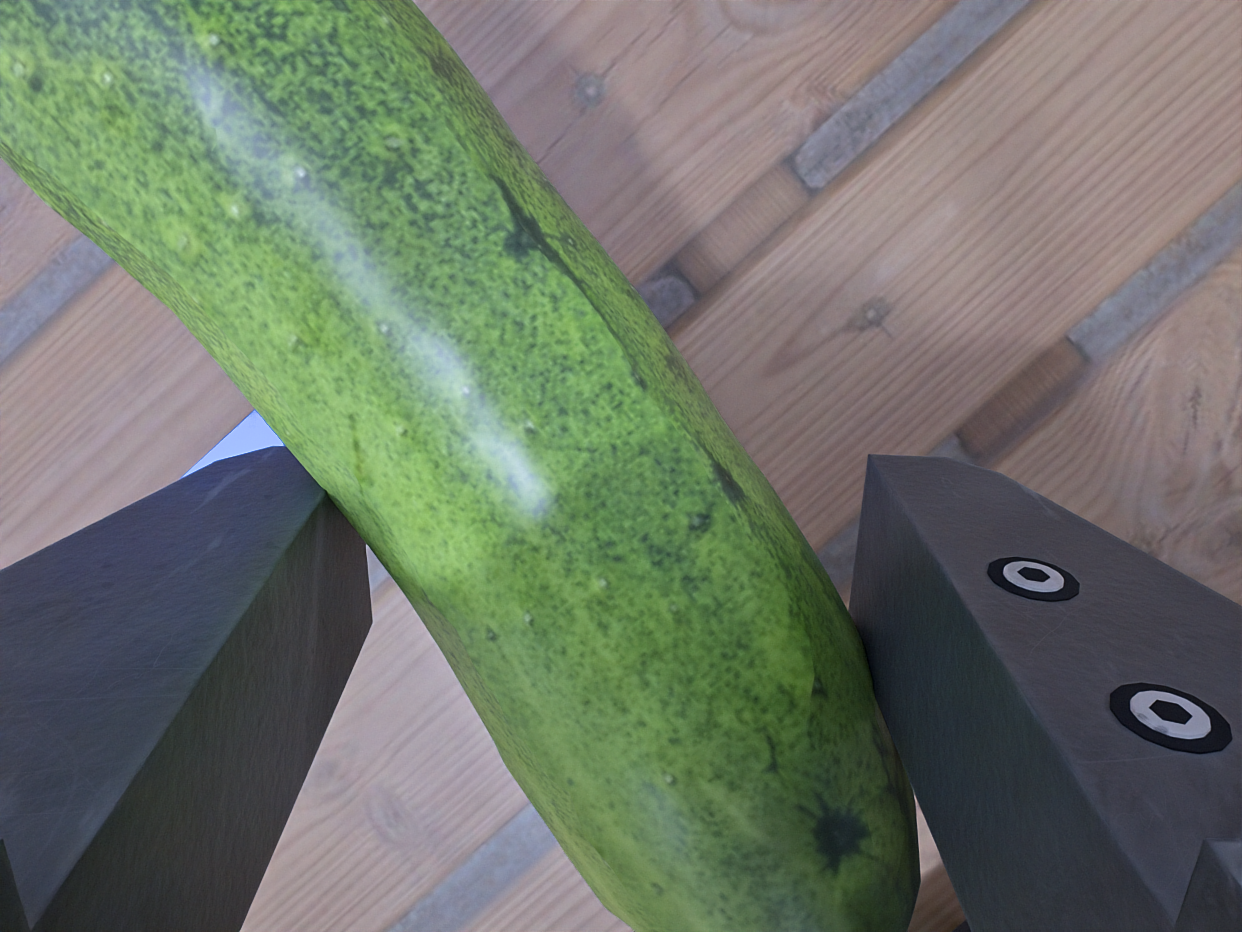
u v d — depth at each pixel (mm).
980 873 82
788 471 215
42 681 72
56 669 74
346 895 221
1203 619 86
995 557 95
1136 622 85
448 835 220
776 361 214
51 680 73
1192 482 213
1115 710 73
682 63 211
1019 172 211
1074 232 211
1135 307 212
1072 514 106
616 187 213
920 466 117
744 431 215
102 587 85
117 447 218
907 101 211
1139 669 78
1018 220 211
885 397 214
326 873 221
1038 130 211
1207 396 212
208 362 216
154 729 67
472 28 212
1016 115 210
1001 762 78
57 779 63
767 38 211
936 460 119
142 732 67
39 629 79
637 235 213
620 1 211
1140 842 60
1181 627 85
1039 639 82
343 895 221
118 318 216
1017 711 75
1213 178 210
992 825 80
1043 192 211
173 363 216
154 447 217
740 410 215
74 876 56
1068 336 212
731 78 211
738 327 214
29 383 217
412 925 222
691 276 213
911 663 102
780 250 213
